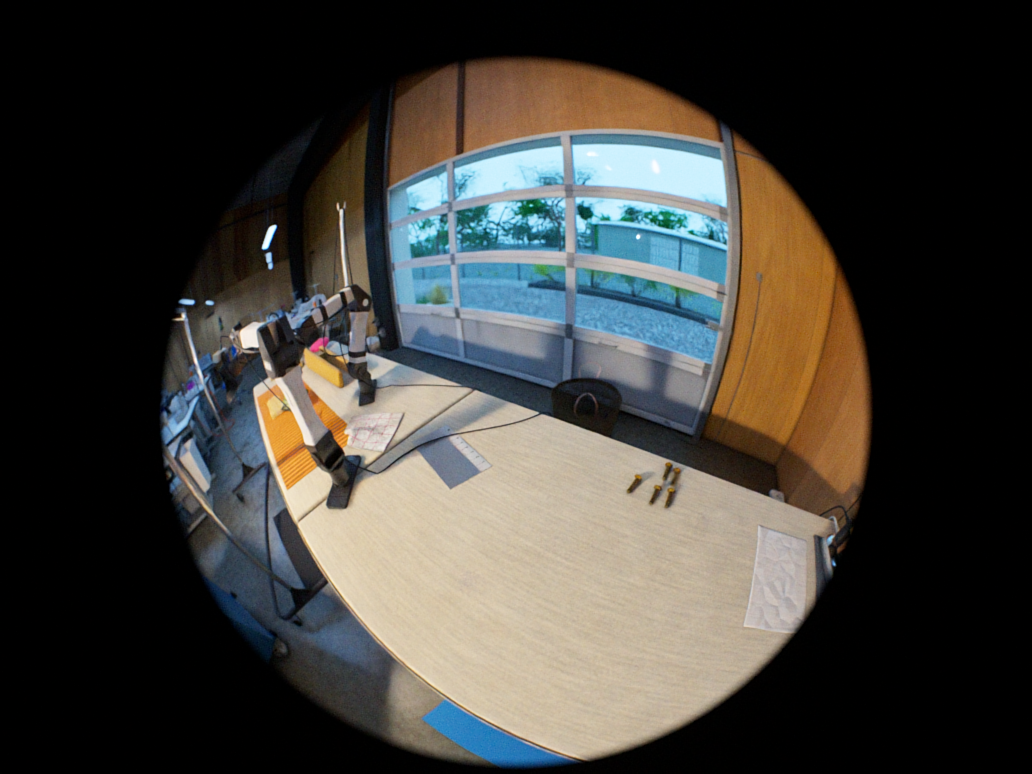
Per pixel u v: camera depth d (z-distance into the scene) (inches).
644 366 80.96
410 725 17.98
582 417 74.76
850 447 20.64
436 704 23.54
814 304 33.79
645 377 82.50
